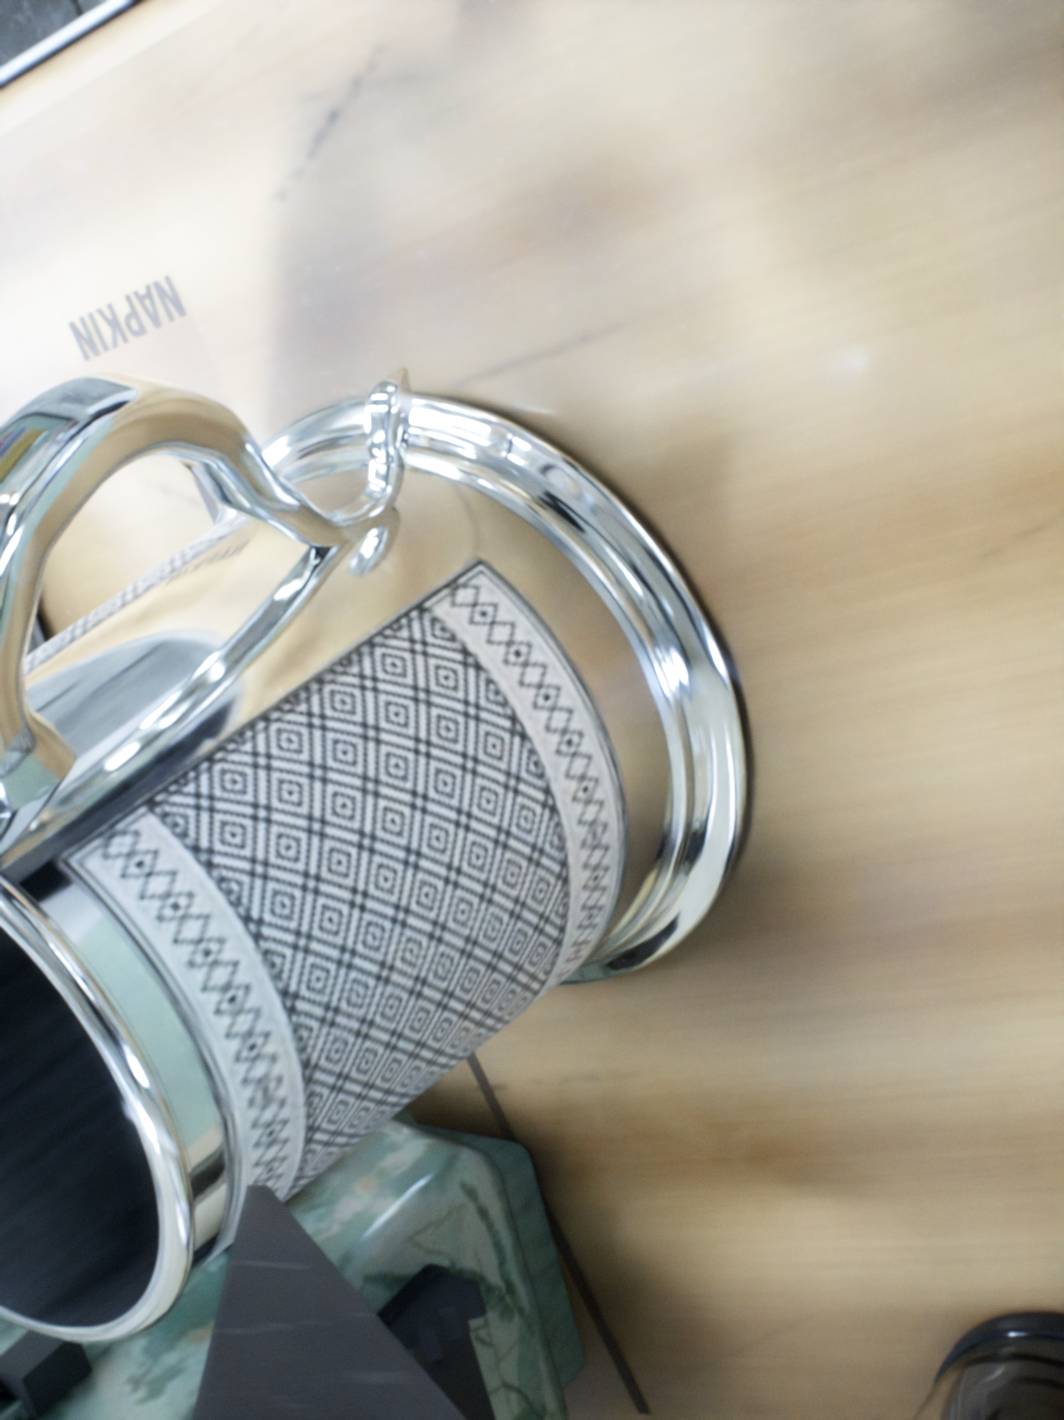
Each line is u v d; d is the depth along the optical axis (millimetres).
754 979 361
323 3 323
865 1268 376
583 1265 417
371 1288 370
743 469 319
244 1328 135
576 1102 397
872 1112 359
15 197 376
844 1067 358
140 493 391
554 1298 419
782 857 346
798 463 313
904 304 292
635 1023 380
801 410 309
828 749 332
